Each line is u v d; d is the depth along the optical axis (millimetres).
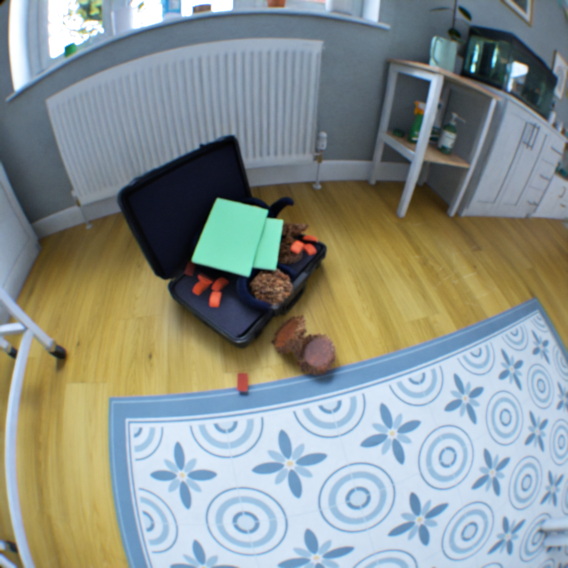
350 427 569
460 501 400
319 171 1221
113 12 384
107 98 625
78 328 687
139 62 564
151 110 742
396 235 1066
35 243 881
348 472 492
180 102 760
